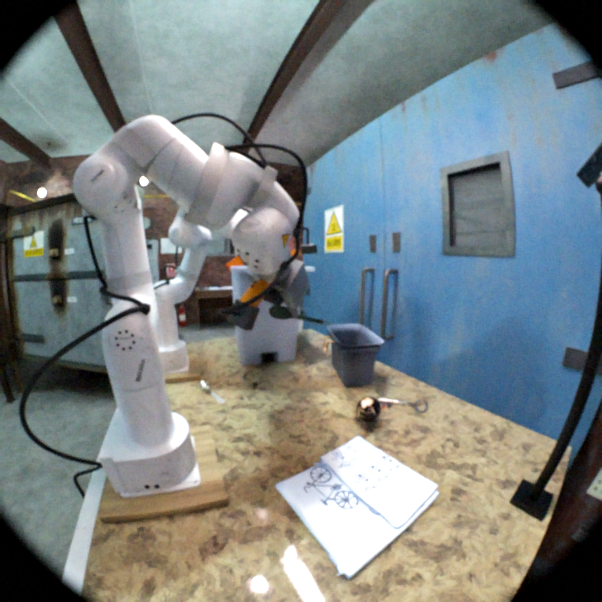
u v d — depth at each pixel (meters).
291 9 1.218
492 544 0.153
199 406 0.516
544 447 0.280
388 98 2.462
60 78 1.298
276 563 0.176
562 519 0.283
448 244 0.687
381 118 0.882
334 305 1.368
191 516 0.228
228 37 1.490
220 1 1.064
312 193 1.540
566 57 0.221
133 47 1.321
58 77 1.272
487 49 1.251
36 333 1.261
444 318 0.720
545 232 0.404
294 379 0.692
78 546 0.129
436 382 0.743
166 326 0.646
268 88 2.372
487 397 0.558
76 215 1.200
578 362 0.330
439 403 0.517
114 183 0.210
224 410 0.511
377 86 2.250
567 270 0.362
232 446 0.391
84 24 0.848
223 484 0.285
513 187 0.463
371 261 1.059
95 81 1.408
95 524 0.167
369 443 0.387
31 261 1.187
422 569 0.151
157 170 0.245
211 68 1.903
